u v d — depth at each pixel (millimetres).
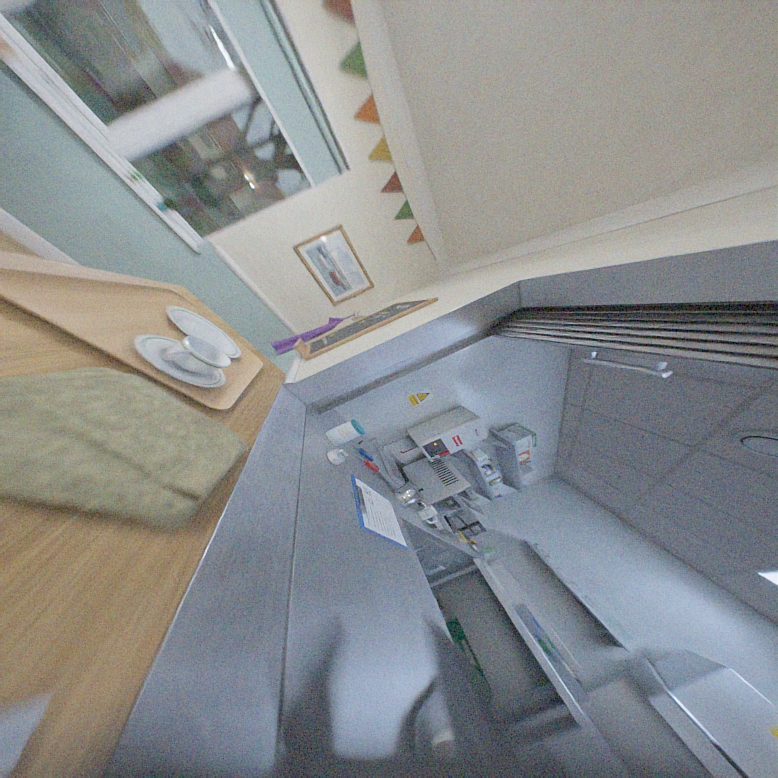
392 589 479
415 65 1057
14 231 1168
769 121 519
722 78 530
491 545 2495
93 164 1112
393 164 1402
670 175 678
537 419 1850
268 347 1913
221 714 166
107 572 167
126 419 225
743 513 1183
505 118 912
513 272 907
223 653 189
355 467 827
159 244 1349
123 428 217
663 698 1153
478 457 1615
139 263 1378
